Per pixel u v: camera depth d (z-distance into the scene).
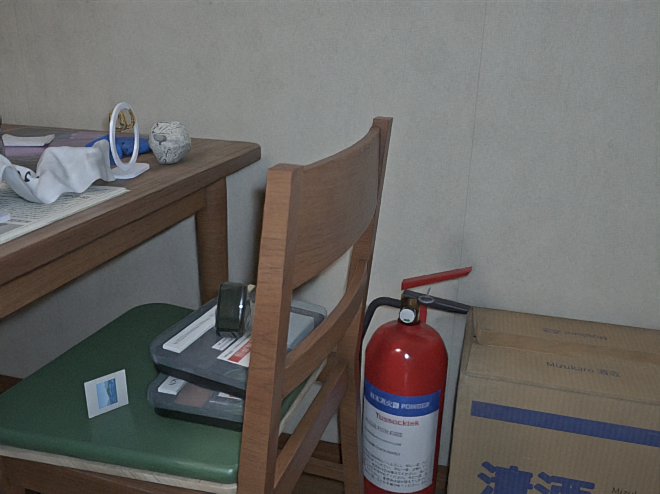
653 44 0.901
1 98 1.268
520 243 1.054
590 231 1.014
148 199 0.731
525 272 1.068
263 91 1.099
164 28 1.114
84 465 0.708
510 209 1.040
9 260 0.529
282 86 1.085
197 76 1.126
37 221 0.613
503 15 0.946
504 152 1.012
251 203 1.179
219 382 0.713
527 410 0.872
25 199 0.691
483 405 0.889
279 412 0.609
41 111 1.249
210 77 1.119
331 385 0.894
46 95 1.234
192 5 1.085
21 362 1.505
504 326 1.023
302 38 1.047
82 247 0.731
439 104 1.017
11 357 1.509
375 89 1.040
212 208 1.045
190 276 1.276
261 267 0.534
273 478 0.641
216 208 1.048
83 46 1.174
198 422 0.737
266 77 1.088
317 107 1.079
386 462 1.073
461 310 1.007
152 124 1.185
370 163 0.726
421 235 1.101
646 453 0.845
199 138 1.128
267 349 0.560
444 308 1.014
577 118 0.963
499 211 1.046
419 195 1.078
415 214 1.091
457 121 1.018
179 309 1.050
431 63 1.000
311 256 0.586
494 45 0.964
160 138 0.876
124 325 0.989
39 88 1.233
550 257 1.047
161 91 1.157
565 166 0.992
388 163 1.075
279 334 0.555
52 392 0.802
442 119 1.024
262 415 0.587
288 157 1.126
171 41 1.118
